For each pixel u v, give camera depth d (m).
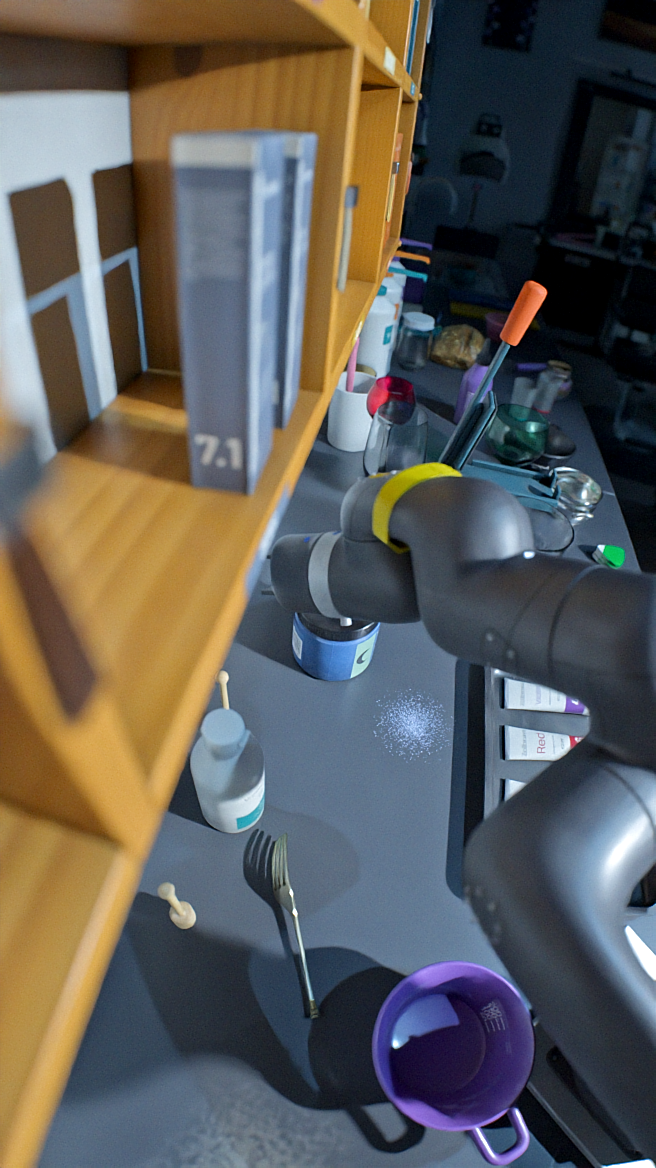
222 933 0.431
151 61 0.230
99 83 0.218
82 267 0.260
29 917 0.125
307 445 0.323
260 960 0.417
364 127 0.453
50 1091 0.101
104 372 0.311
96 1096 0.319
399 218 0.747
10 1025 0.104
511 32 2.893
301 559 0.483
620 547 0.870
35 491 0.068
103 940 0.131
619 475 2.806
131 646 0.195
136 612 0.207
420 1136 0.316
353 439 0.985
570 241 3.620
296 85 0.231
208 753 0.427
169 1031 0.366
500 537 0.324
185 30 0.180
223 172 0.166
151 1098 0.324
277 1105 0.331
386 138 0.457
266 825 0.510
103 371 0.310
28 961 0.116
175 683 0.185
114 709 0.175
